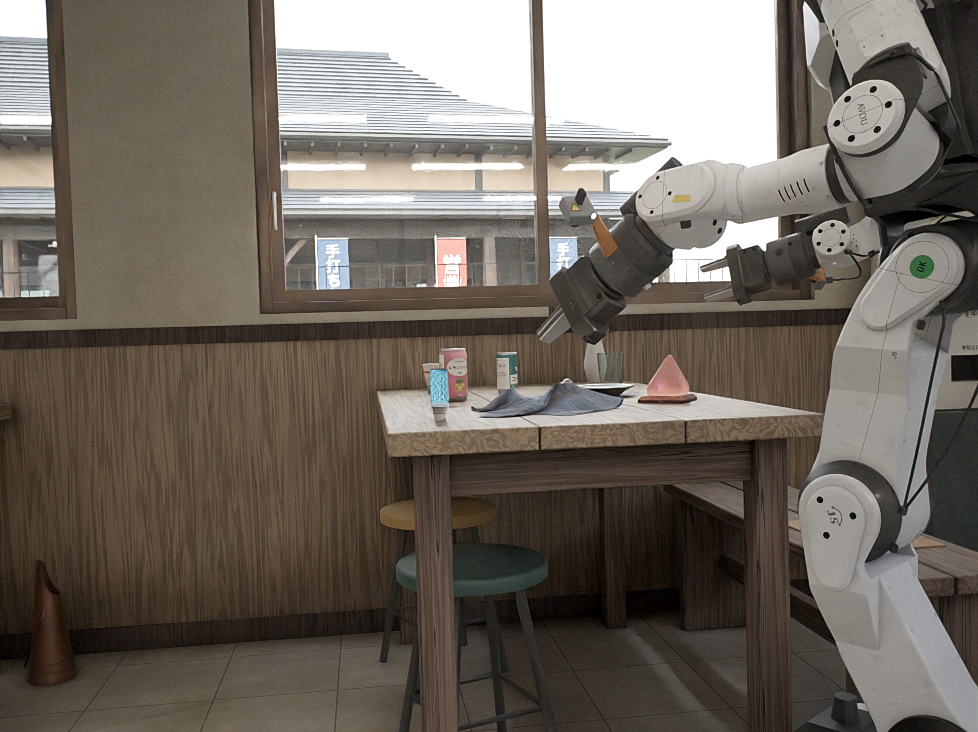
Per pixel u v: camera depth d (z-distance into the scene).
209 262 2.587
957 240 1.133
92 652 2.575
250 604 2.636
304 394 2.636
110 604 2.582
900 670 1.225
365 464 2.667
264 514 2.633
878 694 1.248
